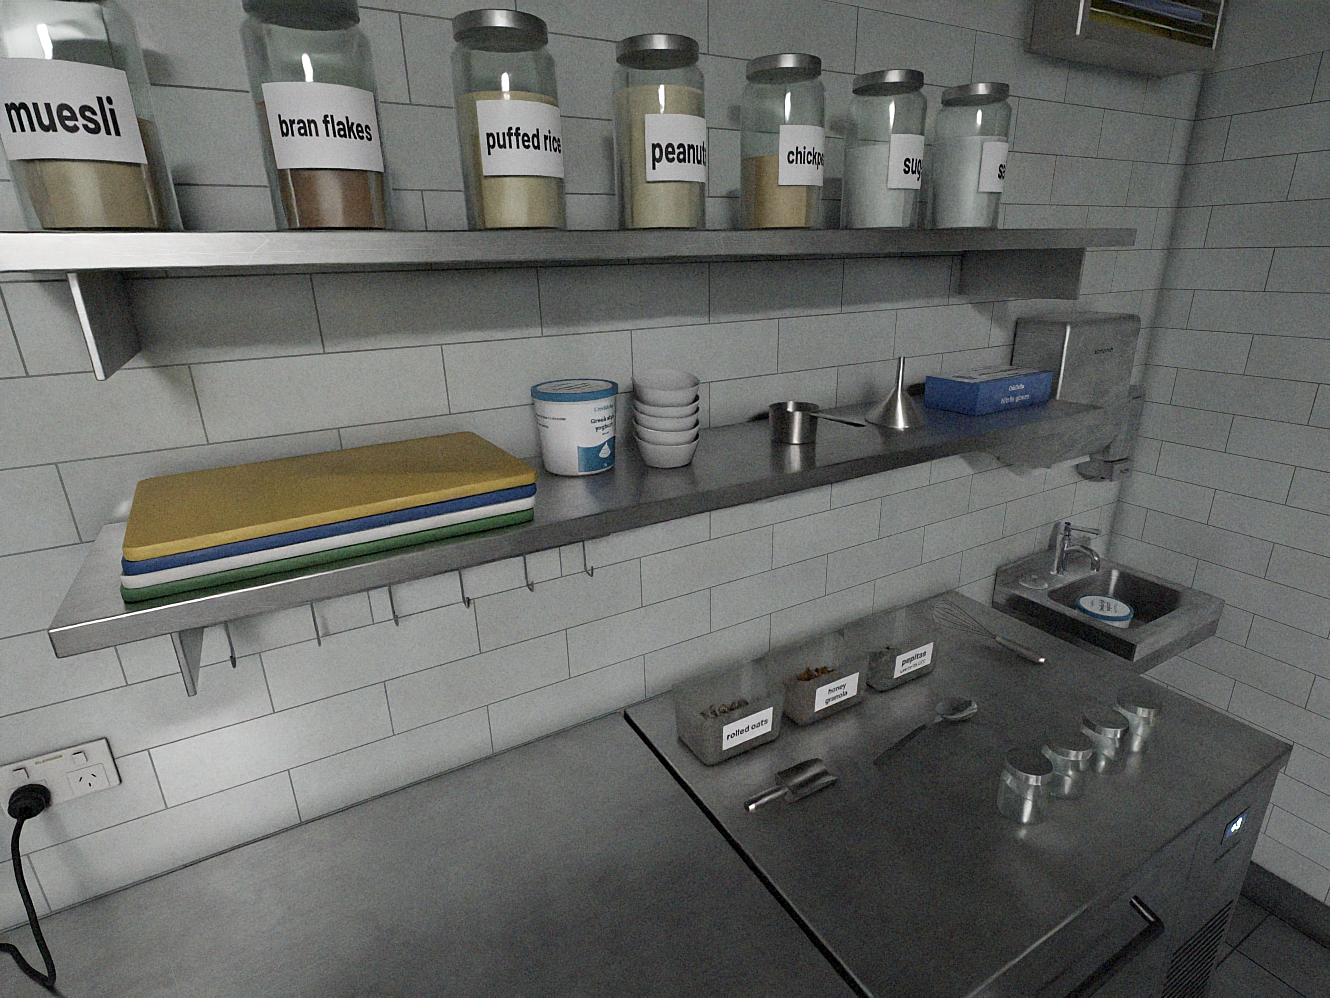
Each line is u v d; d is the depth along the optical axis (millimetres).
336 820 1083
